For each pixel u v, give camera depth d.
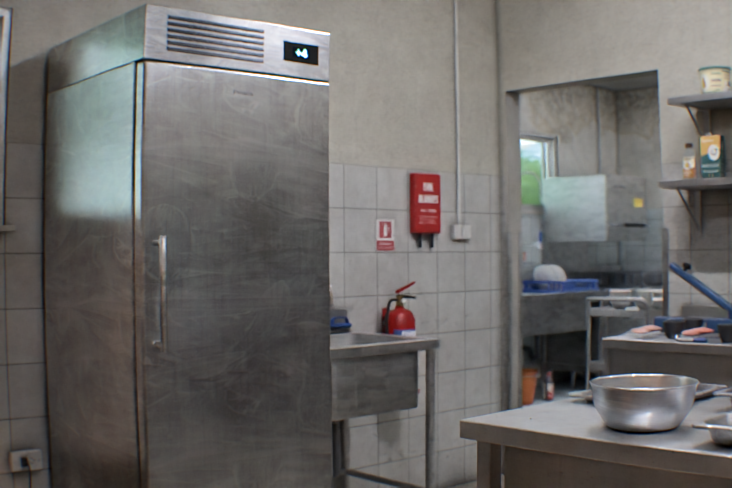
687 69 4.208
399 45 4.576
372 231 4.438
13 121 3.263
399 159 4.562
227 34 2.958
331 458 3.215
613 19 4.510
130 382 2.799
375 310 4.443
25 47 3.291
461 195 4.852
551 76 4.799
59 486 3.238
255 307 3.015
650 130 8.997
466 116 4.889
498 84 5.062
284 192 3.100
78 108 3.095
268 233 3.055
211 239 2.908
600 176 7.944
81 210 3.059
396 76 4.558
